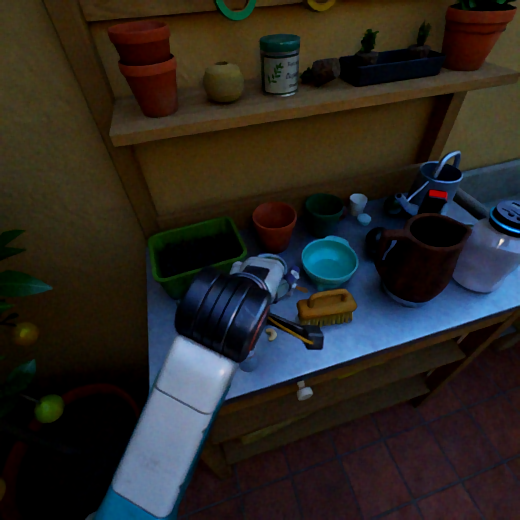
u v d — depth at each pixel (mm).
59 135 615
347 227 831
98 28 520
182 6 511
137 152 683
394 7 632
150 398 251
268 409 832
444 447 1170
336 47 653
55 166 653
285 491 1093
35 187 671
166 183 757
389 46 684
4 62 515
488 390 1311
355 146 847
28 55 518
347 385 869
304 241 798
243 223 826
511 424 1216
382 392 1135
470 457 1144
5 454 1086
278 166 818
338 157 856
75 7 457
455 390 1316
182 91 596
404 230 561
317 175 878
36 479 886
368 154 880
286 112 517
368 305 649
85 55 499
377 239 703
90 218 762
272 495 1086
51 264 823
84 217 755
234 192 835
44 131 602
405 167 872
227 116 498
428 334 599
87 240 804
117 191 734
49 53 524
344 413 1089
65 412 1015
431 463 1135
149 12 504
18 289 489
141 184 683
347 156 862
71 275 868
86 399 1043
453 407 1269
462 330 716
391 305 647
